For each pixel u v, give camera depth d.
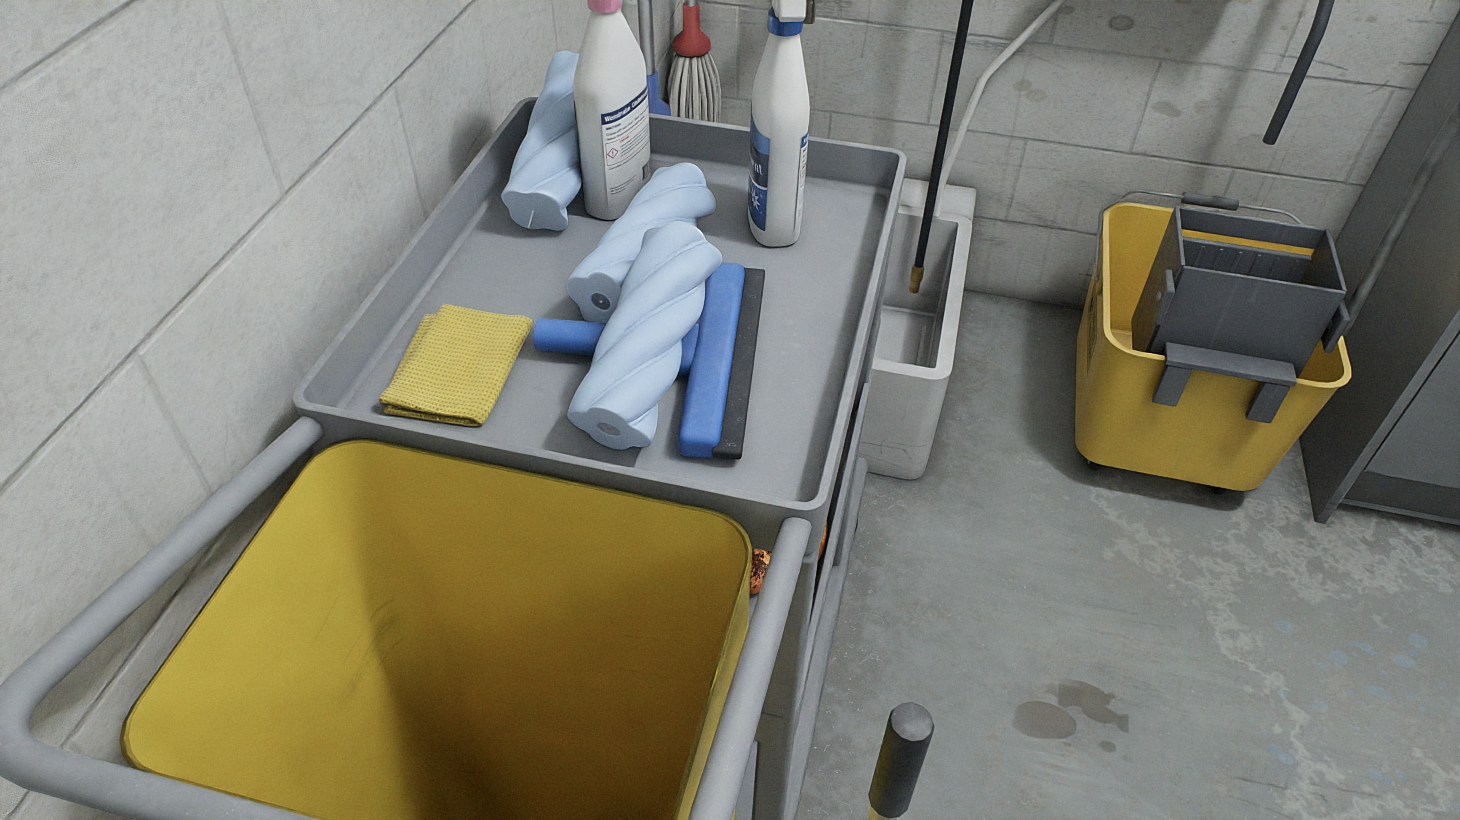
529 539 0.892
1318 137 1.967
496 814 1.323
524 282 1.068
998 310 2.366
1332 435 1.940
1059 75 2.007
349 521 0.904
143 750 0.688
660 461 0.898
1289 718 1.664
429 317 1.014
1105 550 1.893
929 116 2.134
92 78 0.664
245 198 0.833
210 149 0.783
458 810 1.301
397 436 0.859
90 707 0.768
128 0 0.681
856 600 1.810
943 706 1.670
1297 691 1.698
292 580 0.841
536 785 1.265
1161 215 1.999
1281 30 1.852
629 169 1.116
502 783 1.288
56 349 0.676
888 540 1.903
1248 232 1.721
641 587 0.901
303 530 0.843
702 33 1.895
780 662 0.962
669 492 0.821
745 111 2.231
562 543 0.884
